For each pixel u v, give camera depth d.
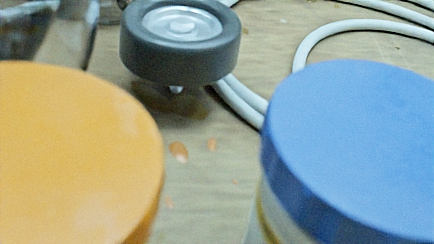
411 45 0.452
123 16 0.333
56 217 0.166
